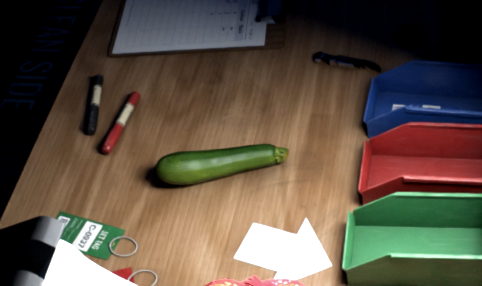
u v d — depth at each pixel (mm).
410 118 1414
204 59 1654
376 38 1629
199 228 1394
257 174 1451
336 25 1667
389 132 1396
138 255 1375
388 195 1293
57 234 856
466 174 1386
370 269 1251
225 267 1338
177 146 1517
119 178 1486
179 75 1634
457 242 1303
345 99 1536
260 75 1605
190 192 1445
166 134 1539
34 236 847
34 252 861
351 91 1547
